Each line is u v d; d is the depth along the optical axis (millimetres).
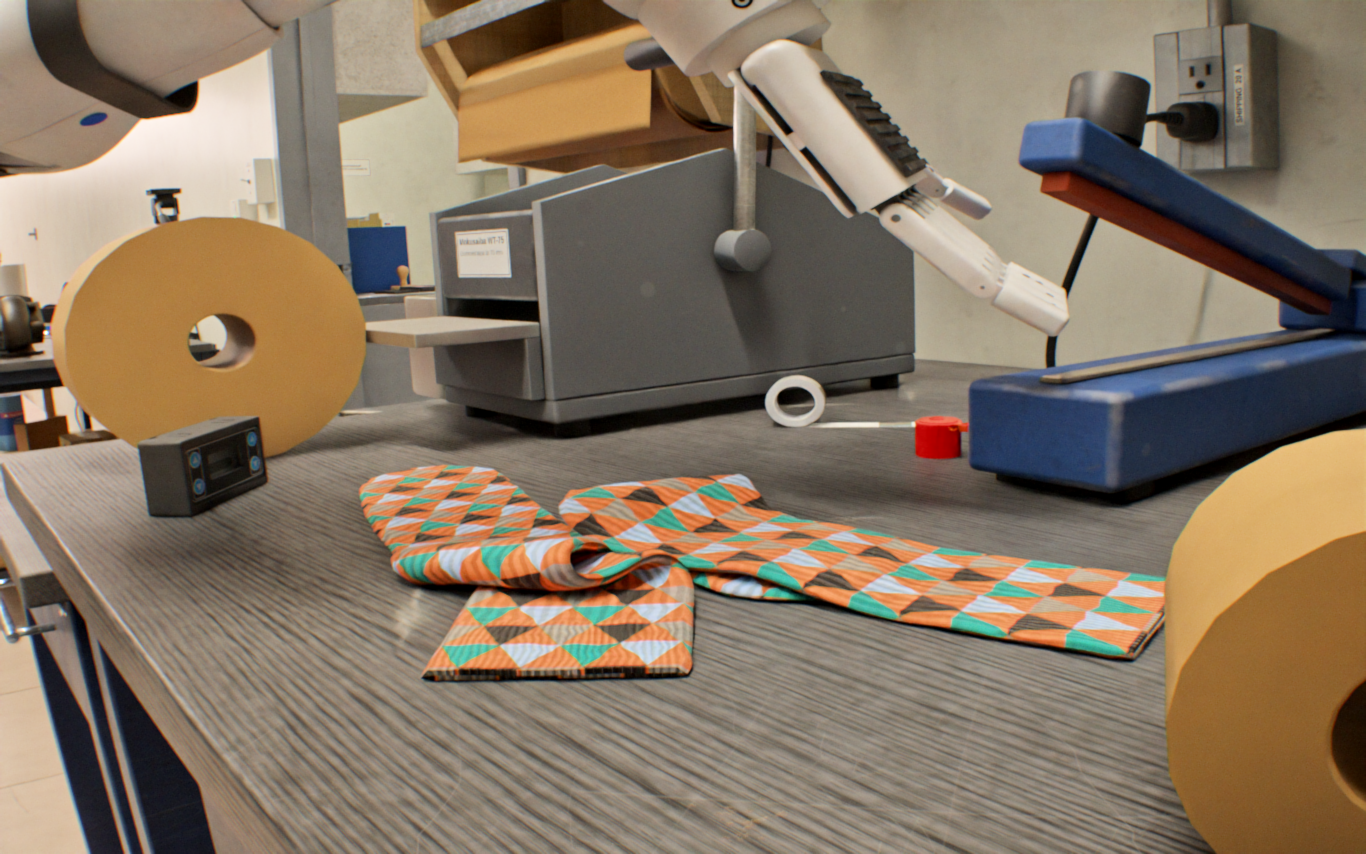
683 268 708
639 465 589
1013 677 289
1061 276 917
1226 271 572
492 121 1259
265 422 632
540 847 213
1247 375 516
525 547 366
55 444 4174
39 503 538
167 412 599
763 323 756
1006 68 920
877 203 414
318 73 2359
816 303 784
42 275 5773
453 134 5047
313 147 2368
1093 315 900
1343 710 202
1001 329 976
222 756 256
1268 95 732
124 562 427
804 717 271
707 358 730
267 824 228
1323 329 666
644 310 694
